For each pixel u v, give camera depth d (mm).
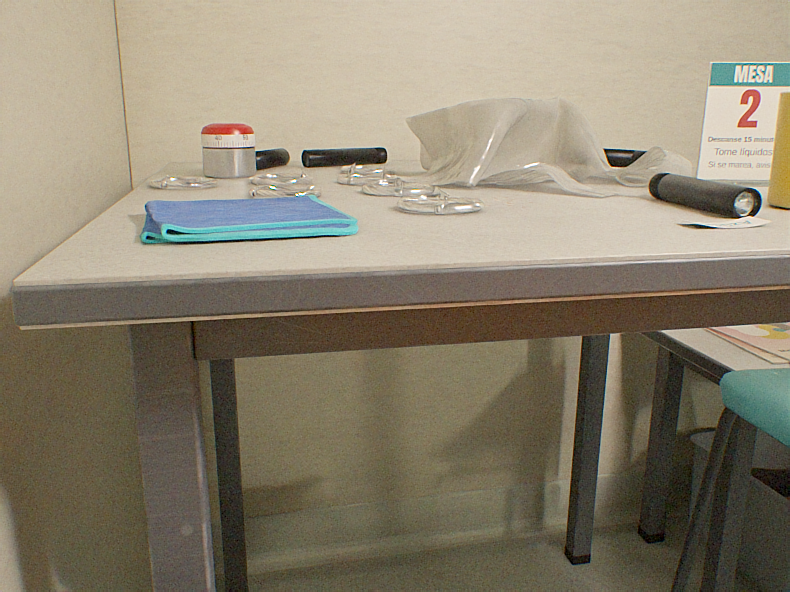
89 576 677
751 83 753
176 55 1046
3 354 472
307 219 471
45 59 621
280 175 797
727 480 1125
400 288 381
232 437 1097
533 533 1396
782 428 869
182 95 1062
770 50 1259
